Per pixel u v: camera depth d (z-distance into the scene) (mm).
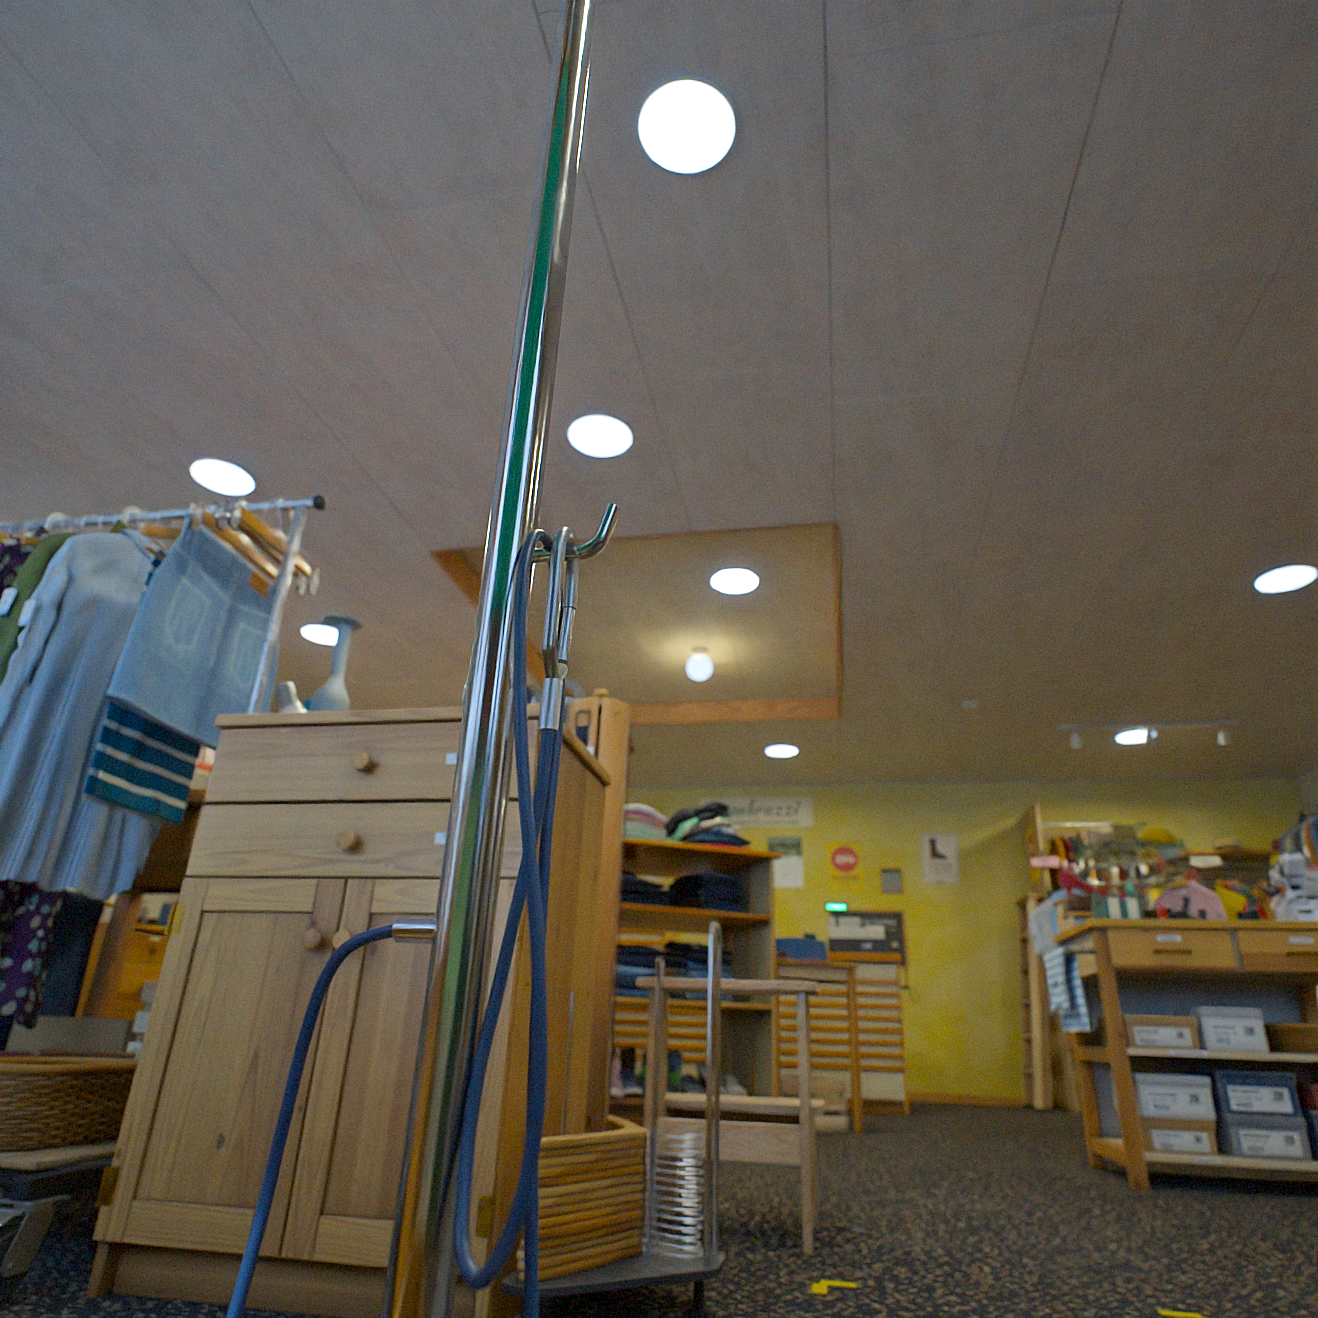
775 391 3018
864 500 3605
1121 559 3963
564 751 1613
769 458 3368
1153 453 3257
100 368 3035
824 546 4237
